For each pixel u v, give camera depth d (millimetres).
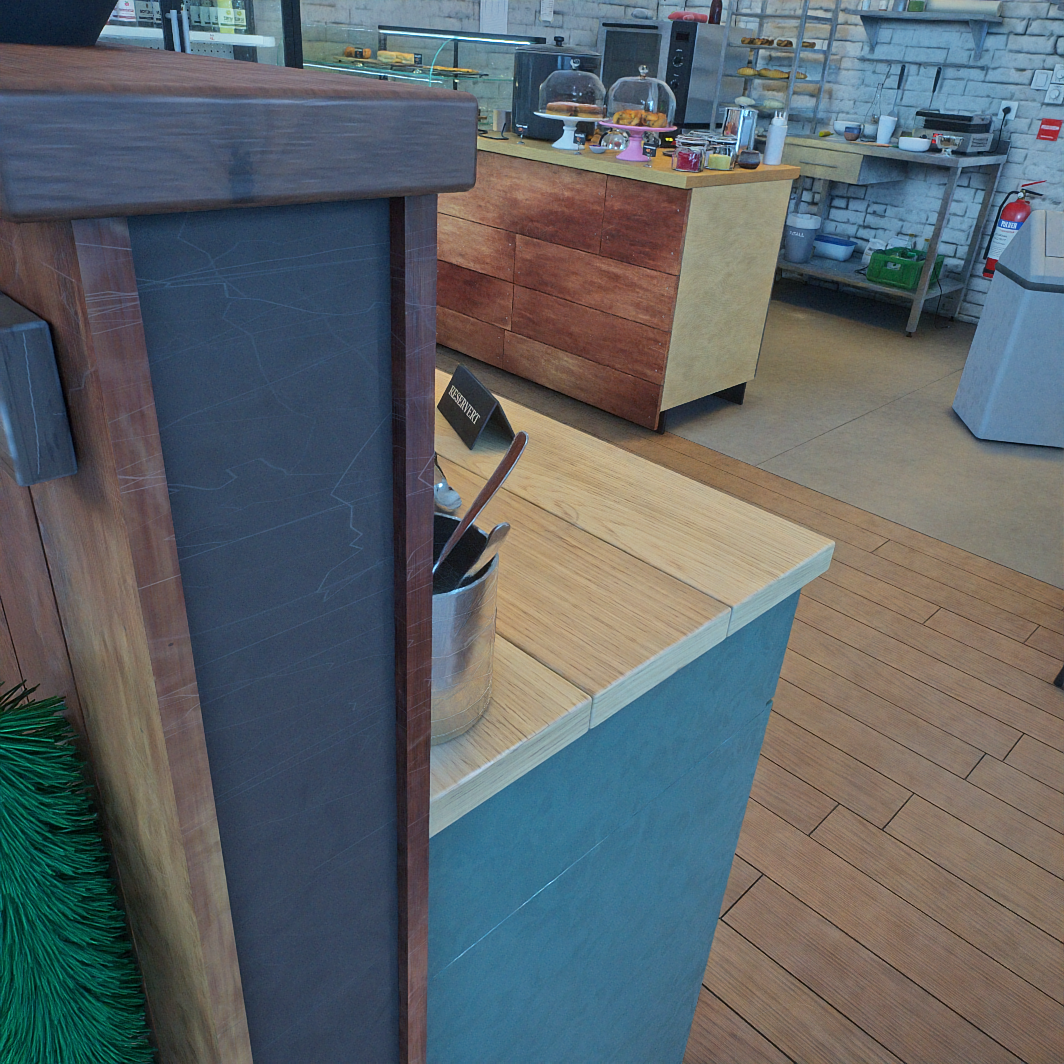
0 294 275
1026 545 2740
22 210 202
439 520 547
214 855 348
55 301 251
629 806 704
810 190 5593
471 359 3952
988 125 4596
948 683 2094
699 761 776
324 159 249
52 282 248
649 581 694
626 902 781
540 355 3581
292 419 305
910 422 3626
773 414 3600
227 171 231
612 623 640
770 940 1450
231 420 288
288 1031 445
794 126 5528
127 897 442
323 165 250
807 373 4105
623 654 608
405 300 309
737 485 2981
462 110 276
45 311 260
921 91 4965
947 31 4790
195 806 331
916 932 1483
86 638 343
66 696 401
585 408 3516
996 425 3443
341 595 354
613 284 3205
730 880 1550
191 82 227
